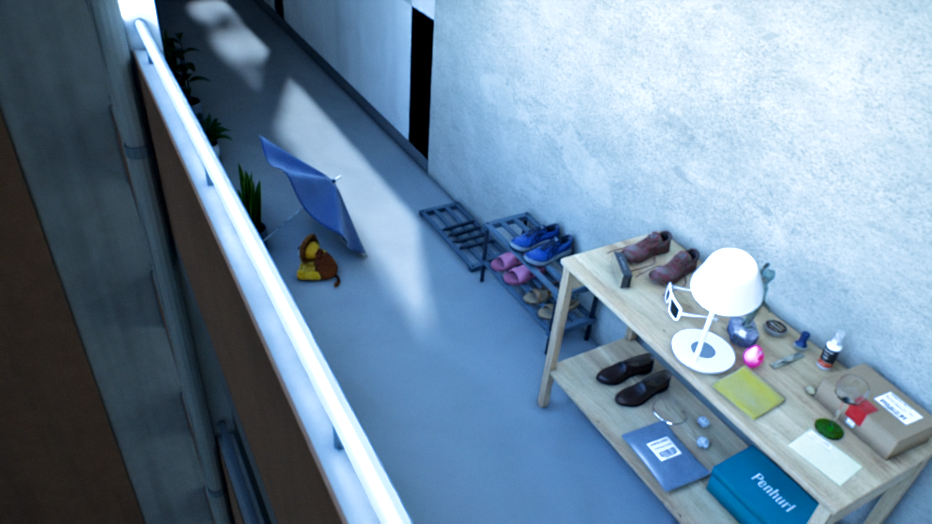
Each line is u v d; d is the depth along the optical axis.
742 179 2.268
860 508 2.164
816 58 1.942
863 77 1.838
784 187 2.134
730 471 2.258
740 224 2.319
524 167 3.431
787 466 1.766
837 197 1.985
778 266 2.223
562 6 2.876
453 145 4.064
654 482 2.346
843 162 1.944
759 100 2.139
